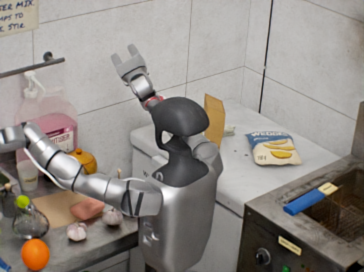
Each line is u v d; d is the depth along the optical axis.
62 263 1.938
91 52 2.432
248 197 2.319
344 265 1.984
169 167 1.863
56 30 2.304
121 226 2.093
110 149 2.668
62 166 1.821
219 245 2.444
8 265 1.877
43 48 2.299
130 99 2.633
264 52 2.854
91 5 2.353
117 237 2.046
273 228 2.170
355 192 2.500
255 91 2.954
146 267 2.233
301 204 2.053
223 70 2.894
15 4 2.165
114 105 2.595
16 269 1.891
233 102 2.918
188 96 2.823
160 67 2.666
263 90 2.917
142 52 2.580
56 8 2.269
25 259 1.858
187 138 2.101
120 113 2.629
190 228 1.915
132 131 2.665
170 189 1.827
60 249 1.980
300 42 2.695
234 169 2.465
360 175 2.420
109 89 2.550
